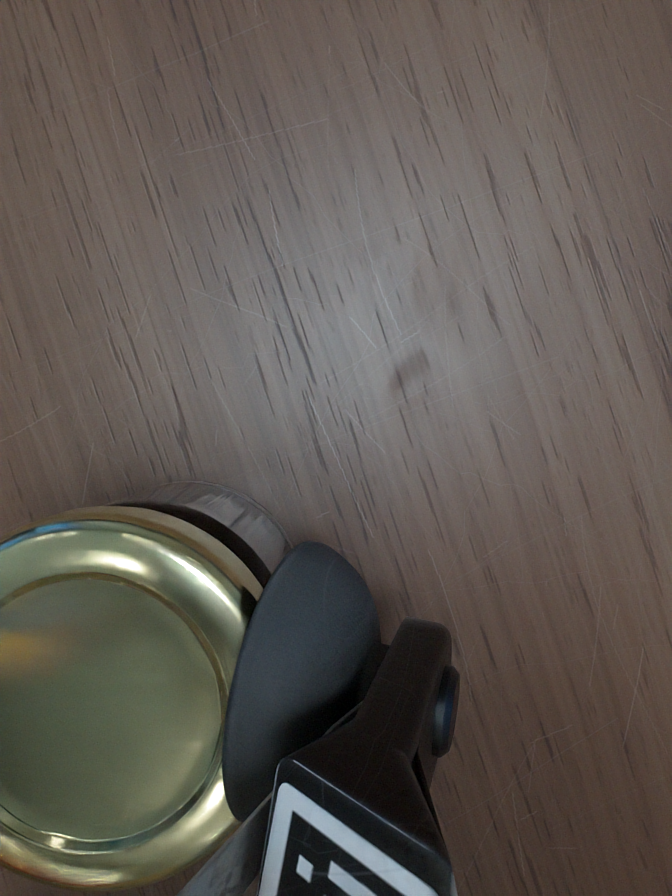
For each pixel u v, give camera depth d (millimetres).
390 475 141
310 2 140
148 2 140
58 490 141
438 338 141
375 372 141
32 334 140
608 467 142
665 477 142
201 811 80
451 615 142
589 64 141
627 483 142
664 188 141
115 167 140
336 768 57
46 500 141
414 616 142
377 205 141
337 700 77
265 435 141
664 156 141
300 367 141
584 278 141
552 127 141
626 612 142
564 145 141
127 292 141
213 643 80
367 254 141
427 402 141
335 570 87
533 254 141
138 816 82
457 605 142
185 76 140
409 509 141
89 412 141
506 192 141
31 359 141
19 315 140
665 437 142
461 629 142
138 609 81
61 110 140
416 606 142
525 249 141
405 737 62
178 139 140
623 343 141
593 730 142
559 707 142
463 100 140
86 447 141
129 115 140
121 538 80
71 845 81
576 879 143
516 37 140
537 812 142
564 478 142
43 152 140
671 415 142
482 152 141
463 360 141
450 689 81
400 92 140
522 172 141
